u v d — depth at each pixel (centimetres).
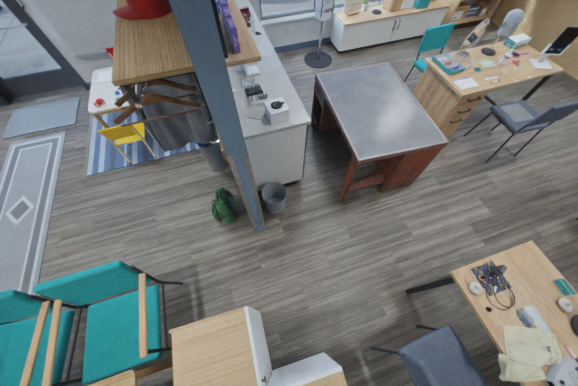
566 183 265.9
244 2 283.5
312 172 273.7
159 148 290.8
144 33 99.8
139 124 272.3
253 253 227.4
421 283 213.8
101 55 317.3
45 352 150.9
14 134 302.4
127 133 246.9
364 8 361.4
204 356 127.4
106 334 155.8
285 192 234.0
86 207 251.8
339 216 246.3
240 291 210.7
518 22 225.6
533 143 294.8
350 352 188.3
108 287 150.6
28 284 213.2
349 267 220.8
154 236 235.9
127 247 230.4
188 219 244.9
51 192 260.3
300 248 229.7
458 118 263.3
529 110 255.6
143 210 250.0
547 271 145.1
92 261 223.8
